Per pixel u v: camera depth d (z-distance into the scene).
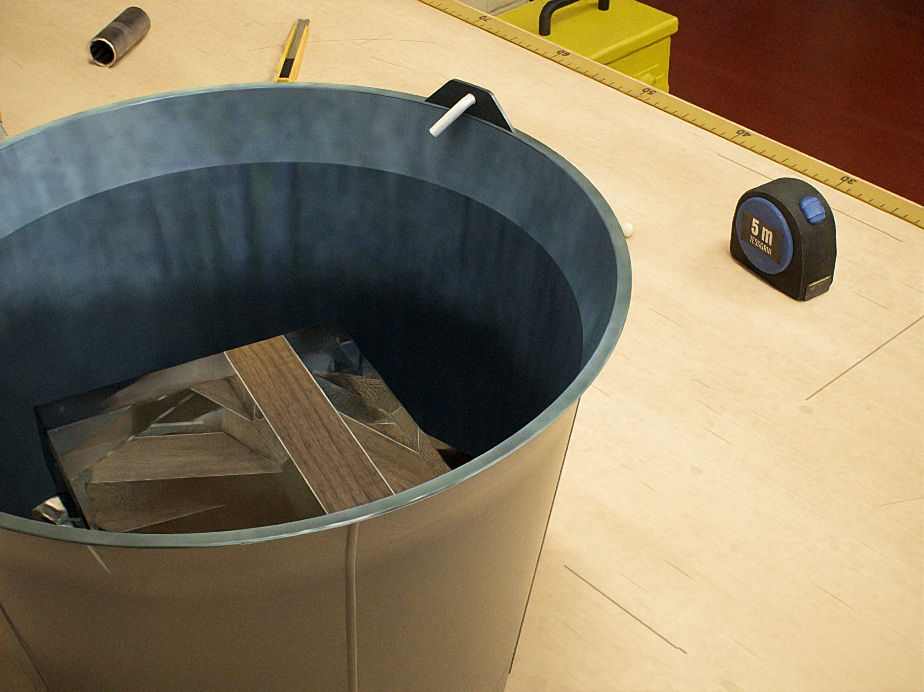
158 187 0.725
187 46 1.303
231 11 1.361
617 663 0.730
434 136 0.692
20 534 0.487
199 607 0.510
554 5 2.701
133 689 0.559
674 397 0.897
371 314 0.763
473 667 0.621
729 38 3.238
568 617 0.755
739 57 3.162
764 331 0.949
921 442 0.859
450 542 0.534
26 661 0.599
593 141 1.152
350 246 0.748
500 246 0.695
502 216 0.688
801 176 1.104
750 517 0.811
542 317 0.674
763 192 0.963
